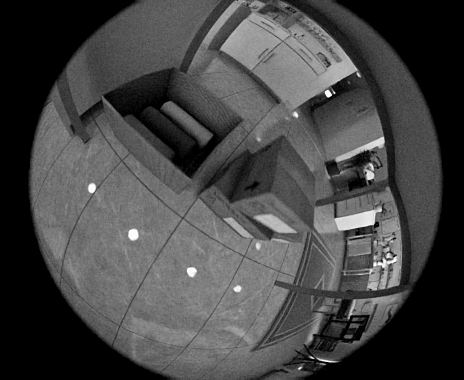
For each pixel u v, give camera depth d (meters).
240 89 0.862
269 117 0.968
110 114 0.162
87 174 0.187
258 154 0.348
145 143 0.195
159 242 0.299
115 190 0.254
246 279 0.420
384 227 1.475
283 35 0.544
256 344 0.255
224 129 0.446
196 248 0.361
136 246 0.250
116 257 0.193
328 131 2.278
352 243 1.975
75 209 0.130
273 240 0.573
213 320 0.266
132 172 0.304
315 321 0.651
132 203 0.283
